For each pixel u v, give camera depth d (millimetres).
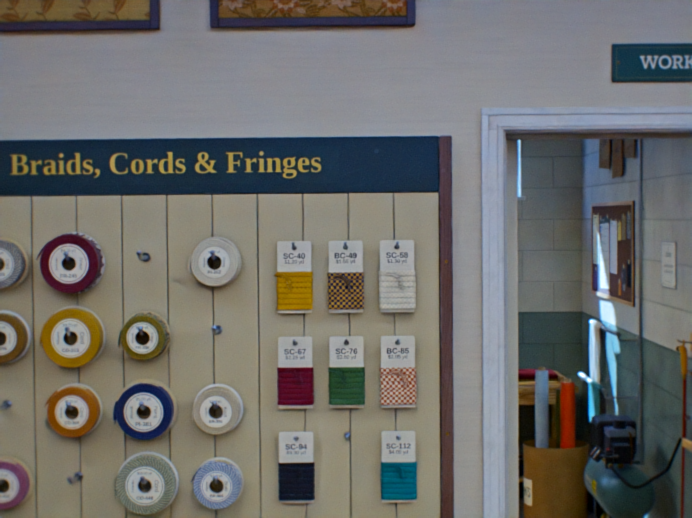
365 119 3248
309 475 3178
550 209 8989
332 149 3183
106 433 3214
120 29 3233
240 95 3249
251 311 3201
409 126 3248
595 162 8445
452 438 3198
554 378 8569
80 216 3198
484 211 3238
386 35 3242
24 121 3256
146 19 3227
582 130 3244
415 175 3183
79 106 3254
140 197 3195
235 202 3194
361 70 3245
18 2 3229
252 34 3245
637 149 7162
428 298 3196
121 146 3188
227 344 3204
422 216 3190
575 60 3239
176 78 3250
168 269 3201
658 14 3234
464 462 3272
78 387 3157
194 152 3186
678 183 6244
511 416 3422
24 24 3226
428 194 3189
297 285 3165
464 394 3267
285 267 3171
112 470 3216
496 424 3258
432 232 3191
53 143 3189
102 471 3217
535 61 3240
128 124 3254
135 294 3203
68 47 3250
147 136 3255
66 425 3149
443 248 3184
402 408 3205
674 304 6345
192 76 3249
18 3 3229
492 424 3258
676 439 6324
